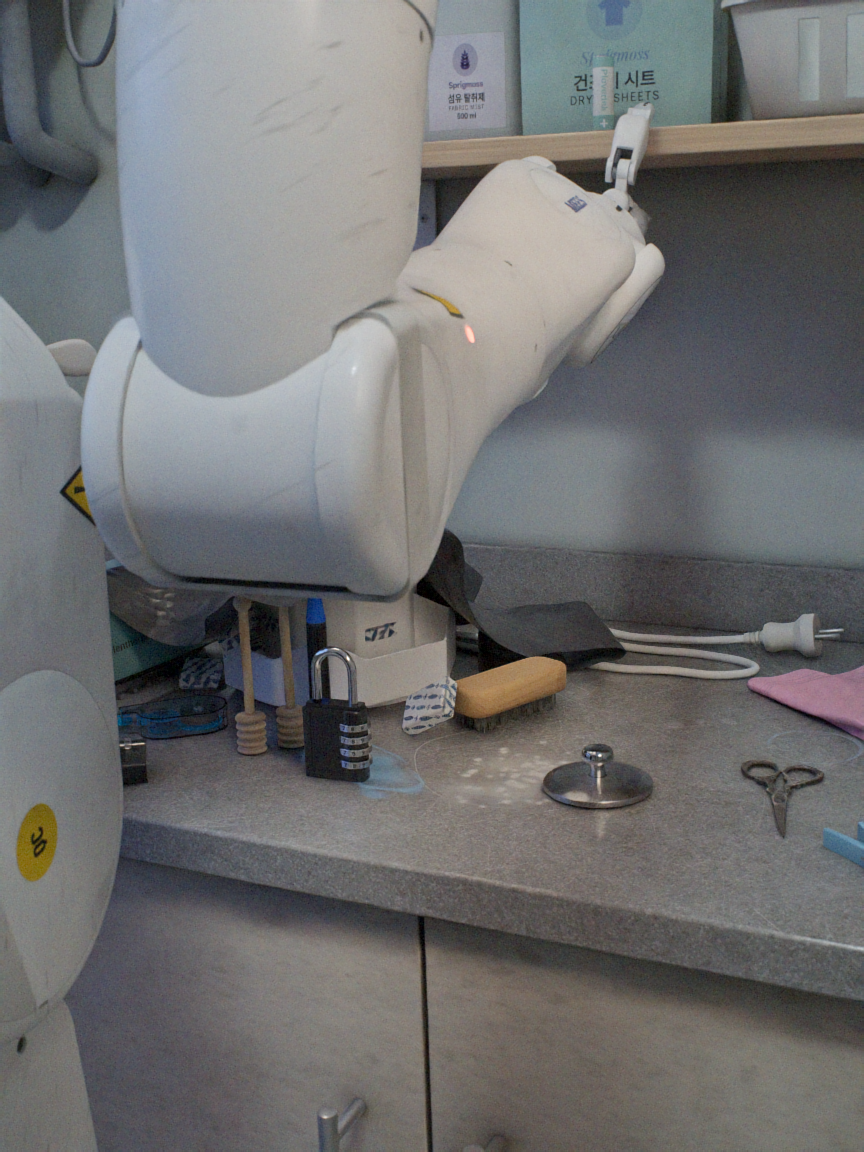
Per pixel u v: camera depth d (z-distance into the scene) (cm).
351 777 88.9
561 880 74.9
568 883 74.5
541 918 74.2
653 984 74.6
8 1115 59.2
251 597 90.6
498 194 63.9
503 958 78.4
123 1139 95.0
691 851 77.8
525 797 85.9
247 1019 87.7
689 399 117.3
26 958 53.9
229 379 39.2
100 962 92.1
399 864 77.5
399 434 40.2
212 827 83.1
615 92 100.2
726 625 119.0
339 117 37.8
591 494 123.0
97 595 58.4
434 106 105.2
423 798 86.3
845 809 82.6
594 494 122.9
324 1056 85.7
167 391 40.0
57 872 56.0
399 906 78.0
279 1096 88.0
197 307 38.7
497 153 96.5
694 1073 74.8
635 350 118.3
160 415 39.9
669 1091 75.7
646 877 74.9
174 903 88.1
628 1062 76.4
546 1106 79.4
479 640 109.6
